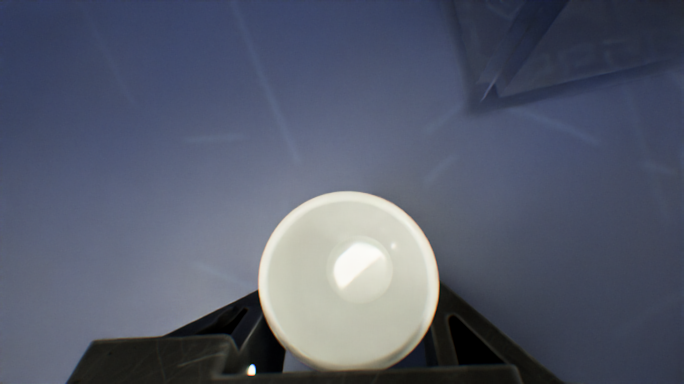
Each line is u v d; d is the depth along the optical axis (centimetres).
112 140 18.2
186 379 7.4
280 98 17.5
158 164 17.8
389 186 16.5
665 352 14.5
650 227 15.1
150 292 17.1
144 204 17.7
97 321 17.2
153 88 18.3
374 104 17.0
